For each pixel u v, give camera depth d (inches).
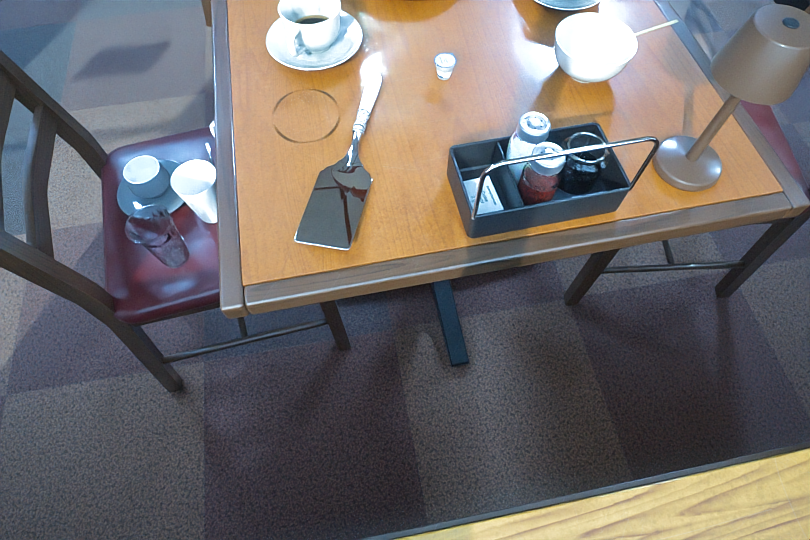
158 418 48.98
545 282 56.41
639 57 30.53
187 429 48.52
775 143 42.48
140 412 49.22
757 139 27.52
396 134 27.38
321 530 44.58
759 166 26.63
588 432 48.79
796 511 14.42
